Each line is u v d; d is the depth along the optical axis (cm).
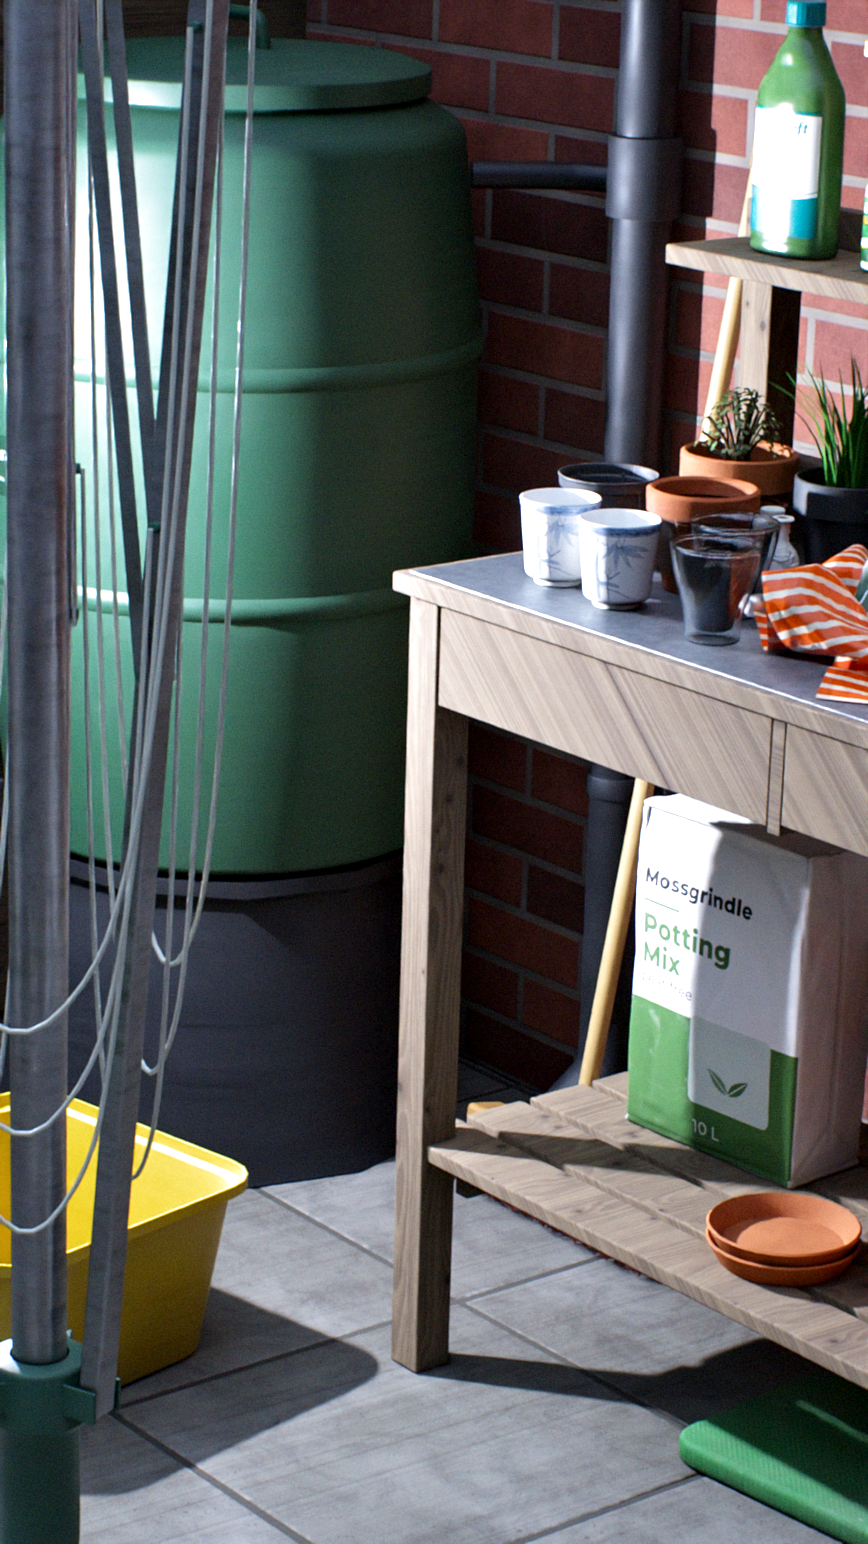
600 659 344.1
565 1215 365.5
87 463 412.5
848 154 397.1
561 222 436.0
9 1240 408.3
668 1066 382.6
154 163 402.0
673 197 413.5
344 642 418.5
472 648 361.9
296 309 405.4
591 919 439.1
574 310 436.7
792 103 365.6
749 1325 345.6
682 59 415.1
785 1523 360.0
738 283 405.7
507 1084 469.3
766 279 366.8
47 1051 253.5
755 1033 371.9
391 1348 391.6
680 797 380.2
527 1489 365.3
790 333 385.5
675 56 409.8
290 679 417.6
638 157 411.1
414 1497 363.2
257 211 402.4
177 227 231.7
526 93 437.2
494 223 445.7
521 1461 371.0
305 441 409.4
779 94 366.8
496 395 450.7
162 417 235.7
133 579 239.5
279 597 413.9
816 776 325.9
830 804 325.1
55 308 239.1
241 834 423.8
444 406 421.3
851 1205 370.7
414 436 417.6
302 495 411.2
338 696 420.8
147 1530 355.3
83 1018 437.3
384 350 411.3
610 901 437.2
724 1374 391.3
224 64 230.4
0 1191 406.9
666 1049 382.4
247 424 407.5
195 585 412.6
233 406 406.7
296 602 414.2
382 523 417.2
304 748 421.5
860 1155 382.2
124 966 248.1
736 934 371.6
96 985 262.6
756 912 369.1
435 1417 379.7
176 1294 385.2
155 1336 385.0
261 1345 395.0
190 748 419.6
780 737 329.0
